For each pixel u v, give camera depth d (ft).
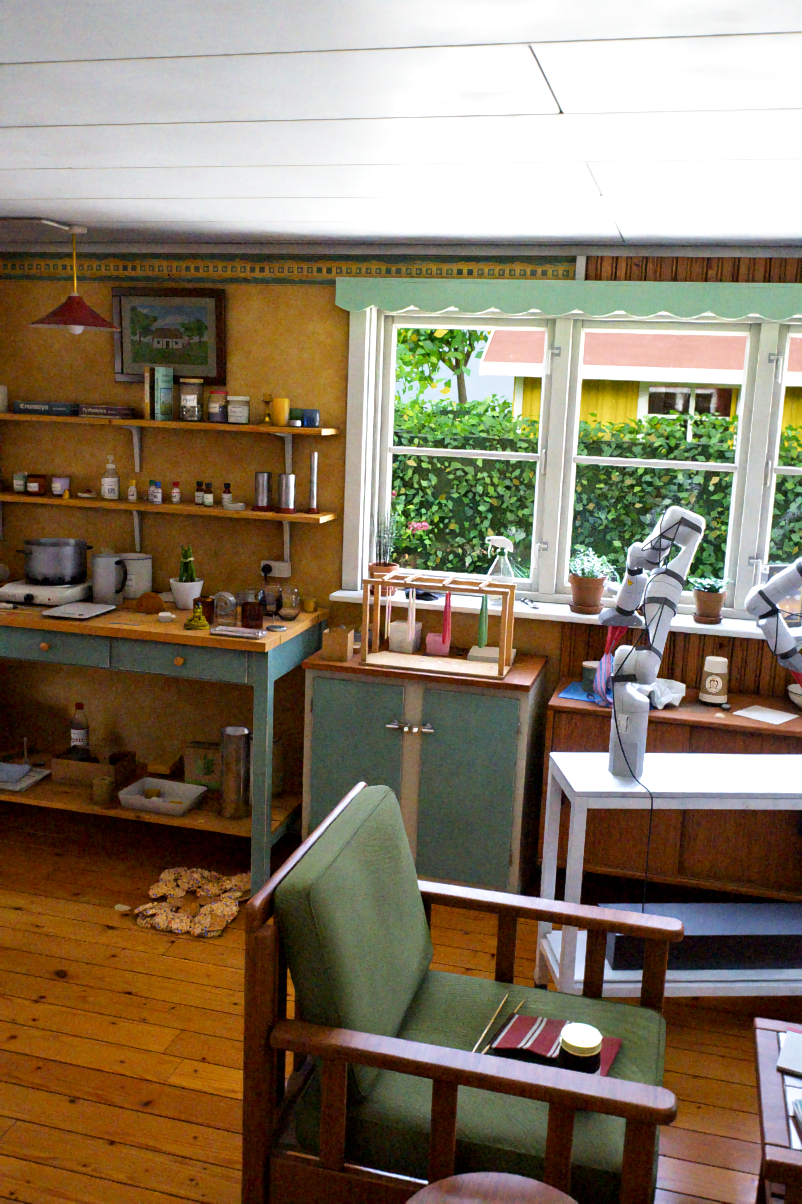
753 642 12.096
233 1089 8.867
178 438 13.488
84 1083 8.869
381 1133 6.544
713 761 9.855
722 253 11.497
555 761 9.696
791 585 10.638
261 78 5.964
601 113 6.390
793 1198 6.183
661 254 11.653
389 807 7.877
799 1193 6.162
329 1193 6.534
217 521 13.543
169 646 11.744
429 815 11.995
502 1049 7.197
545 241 11.684
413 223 10.823
